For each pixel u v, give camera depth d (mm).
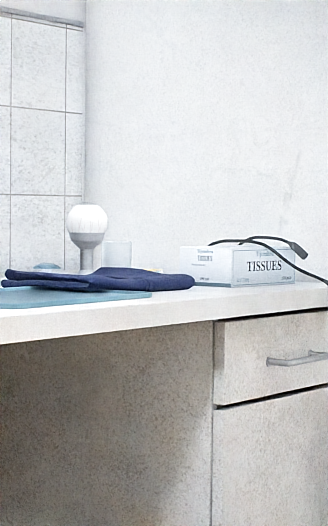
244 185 2339
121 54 2471
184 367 1940
